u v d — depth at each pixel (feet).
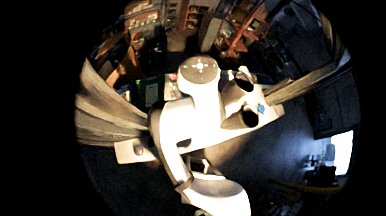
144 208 2.140
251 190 5.387
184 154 4.595
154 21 1.861
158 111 0.460
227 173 5.169
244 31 3.141
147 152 1.445
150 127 0.436
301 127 11.122
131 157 1.225
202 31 4.962
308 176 8.593
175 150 0.528
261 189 5.712
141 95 1.638
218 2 4.555
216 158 5.196
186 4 3.511
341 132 5.906
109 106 0.404
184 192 0.400
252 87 1.455
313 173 8.097
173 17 4.744
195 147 1.887
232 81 1.374
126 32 0.931
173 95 1.850
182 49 6.234
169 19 4.303
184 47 6.364
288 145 8.342
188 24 6.475
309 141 12.506
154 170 3.640
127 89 1.476
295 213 3.360
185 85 0.439
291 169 7.908
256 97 2.978
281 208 2.999
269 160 6.703
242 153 5.911
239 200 0.415
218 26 4.240
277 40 3.071
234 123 1.446
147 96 1.699
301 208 3.545
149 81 1.782
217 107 0.588
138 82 1.607
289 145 8.439
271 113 3.110
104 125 0.337
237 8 3.937
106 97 0.347
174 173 0.427
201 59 0.426
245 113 1.586
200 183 0.488
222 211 0.356
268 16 2.238
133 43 2.230
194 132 0.566
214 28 4.365
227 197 0.413
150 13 1.375
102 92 0.275
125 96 1.422
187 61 0.399
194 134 0.583
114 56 0.969
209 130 0.617
